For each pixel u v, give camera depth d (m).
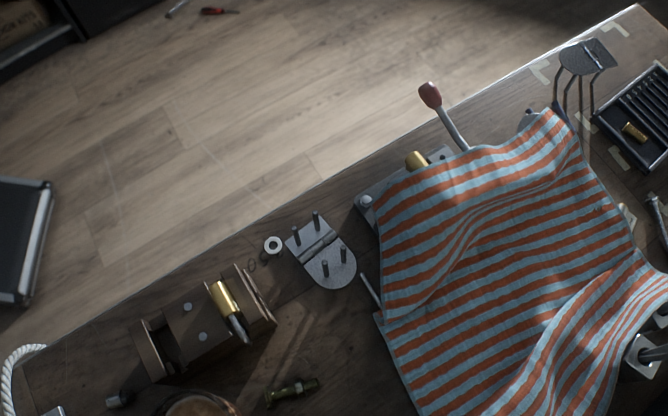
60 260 1.397
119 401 0.412
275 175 1.503
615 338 0.410
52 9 1.739
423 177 0.424
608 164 0.523
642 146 0.527
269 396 0.418
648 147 0.526
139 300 0.470
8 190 1.369
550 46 1.717
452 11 1.800
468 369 0.420
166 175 1.515
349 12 1.805
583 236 0.483
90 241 1.423
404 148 0.537
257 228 0.500
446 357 0.422
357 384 0.431
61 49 1.791
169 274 0.482
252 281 0.454
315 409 0.422
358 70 1.675
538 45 1.719
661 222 0.479
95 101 1.663
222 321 0.396
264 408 0.424
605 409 0.386
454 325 0.442
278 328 0.455
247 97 1.638
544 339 0.417
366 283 0.464
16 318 1.318
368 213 0.491
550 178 0.459
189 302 0.403
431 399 0.413
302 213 0.506
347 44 1.731
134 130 1.597
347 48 1.722
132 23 1.833
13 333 1.297
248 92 1.648
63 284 1.364
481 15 1.789
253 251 0.490
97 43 1.795
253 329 0.415
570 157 0.500
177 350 0.409
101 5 1.704
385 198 0.450
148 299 0.470
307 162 1.519
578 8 1.812
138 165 1.535
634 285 0.456
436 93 0.455
